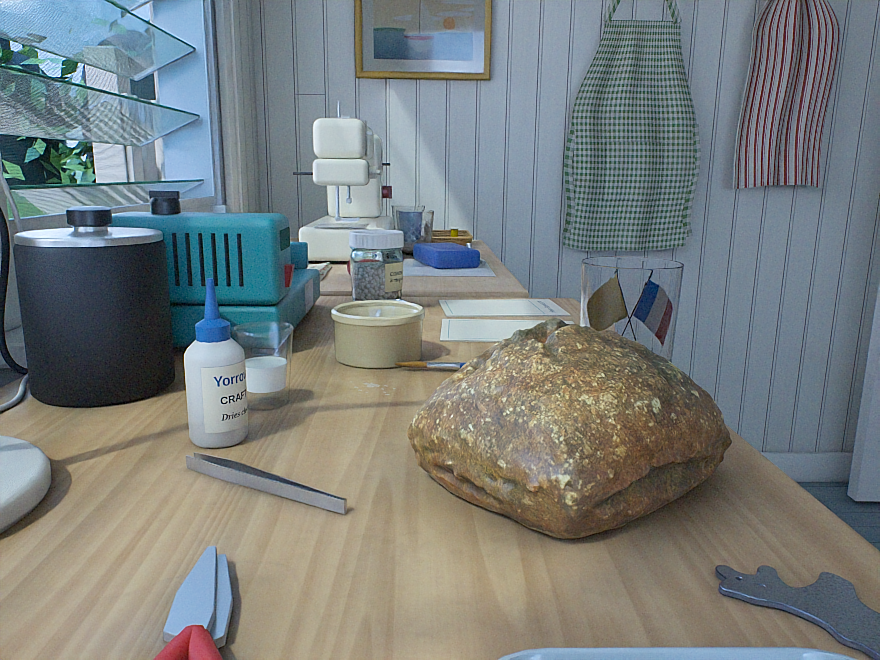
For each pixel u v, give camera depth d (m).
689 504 0.391
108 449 0.457
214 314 0.453
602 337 0.405
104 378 0.532
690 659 0.247
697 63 1.904
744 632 0.283
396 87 1.897
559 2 1.862
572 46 1.886
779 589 0.306
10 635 0.276
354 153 1.329
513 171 1.954
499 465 0.352
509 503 0.352
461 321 0.850
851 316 2.071
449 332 0.791
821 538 0.357
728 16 1.880
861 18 1.891
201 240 0.658
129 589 0.306
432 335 0.785
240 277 0.665
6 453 0.402
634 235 1.937
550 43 1.883
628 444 0.345
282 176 1.941
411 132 1.924
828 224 2.010
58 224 0.890
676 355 2.084
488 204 1.972
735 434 0.497
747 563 0.333
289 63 1.877
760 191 1.984
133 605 0.295
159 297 0.559
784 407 2.129
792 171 1.910
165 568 0.322
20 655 0.265
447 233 1.848
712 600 0.303
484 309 0.926
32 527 0.358
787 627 0.286
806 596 0.301
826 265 2.036
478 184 1.959
